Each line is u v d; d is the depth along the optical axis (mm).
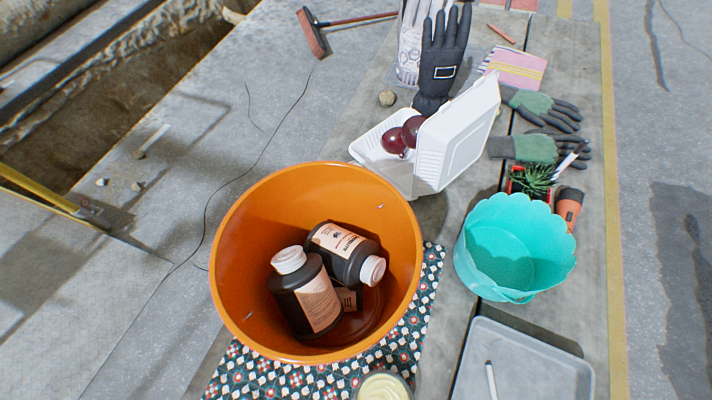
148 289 1441
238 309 362
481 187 719
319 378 531
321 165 428
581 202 637
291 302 416
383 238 501
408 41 813
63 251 1508
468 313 576
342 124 848
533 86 874
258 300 441
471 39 1024
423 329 564
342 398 515
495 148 754
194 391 531
